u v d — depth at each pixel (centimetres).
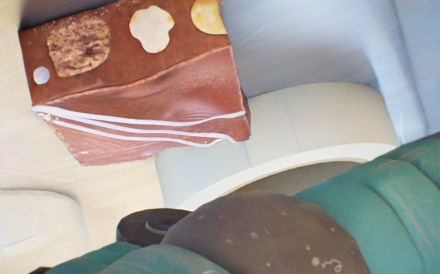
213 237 7.0
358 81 29.8
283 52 26.0
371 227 7.5
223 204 7.4
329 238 7.1
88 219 36.9
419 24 42.3
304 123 28.2
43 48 20.4
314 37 25.5
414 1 42.7
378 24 25.8
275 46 25.4
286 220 7.0
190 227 7.3
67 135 22.1
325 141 28.1
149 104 21.4
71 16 20.6
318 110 28.5
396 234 7.6
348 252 7.1
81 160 24.1
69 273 10.2
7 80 23.0
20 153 28.0
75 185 32.4
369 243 7.4
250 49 25.2
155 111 21.9
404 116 34.8
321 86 29.0
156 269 6.5
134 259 6.8
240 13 22.9
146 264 6.7
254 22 23.6
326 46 26.3
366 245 7.4
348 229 7.5
